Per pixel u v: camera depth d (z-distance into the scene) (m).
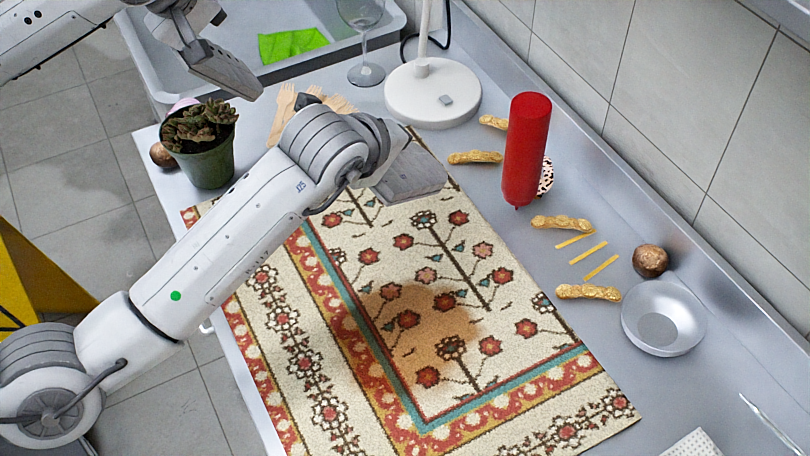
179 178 1.172
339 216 1.106
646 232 1.062
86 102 2.602
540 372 0.935
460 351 0.956
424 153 1.037
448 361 0.947
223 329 0.993
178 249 0.739
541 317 0.987
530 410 0.903
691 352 0.959
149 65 1.419
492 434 0.884
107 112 2.567
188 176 1.137
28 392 0.679
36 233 2.224
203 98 1.387
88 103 2.599
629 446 0.880
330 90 1.302
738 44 0.806
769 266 0.894
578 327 0.986
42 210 2.283
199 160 1.081
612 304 1.008
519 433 0.884
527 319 0.986
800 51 0.739
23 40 0.833
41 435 0.698
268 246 0.749
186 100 1.207
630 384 0.932
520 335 0.970
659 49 0.923
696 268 0.990
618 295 1.005
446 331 0.976
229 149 1.116
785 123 0.790
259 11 2.021
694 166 0.947
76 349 0.722
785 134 0.796
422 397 0.916
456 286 1.021
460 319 0.987
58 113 2.567
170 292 0.725
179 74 1.854
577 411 0.901
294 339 0.972
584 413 0.899
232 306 1.006
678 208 1.009
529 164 1.006
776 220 0.855
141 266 2.139
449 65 1.307
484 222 1.094
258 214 0.730
